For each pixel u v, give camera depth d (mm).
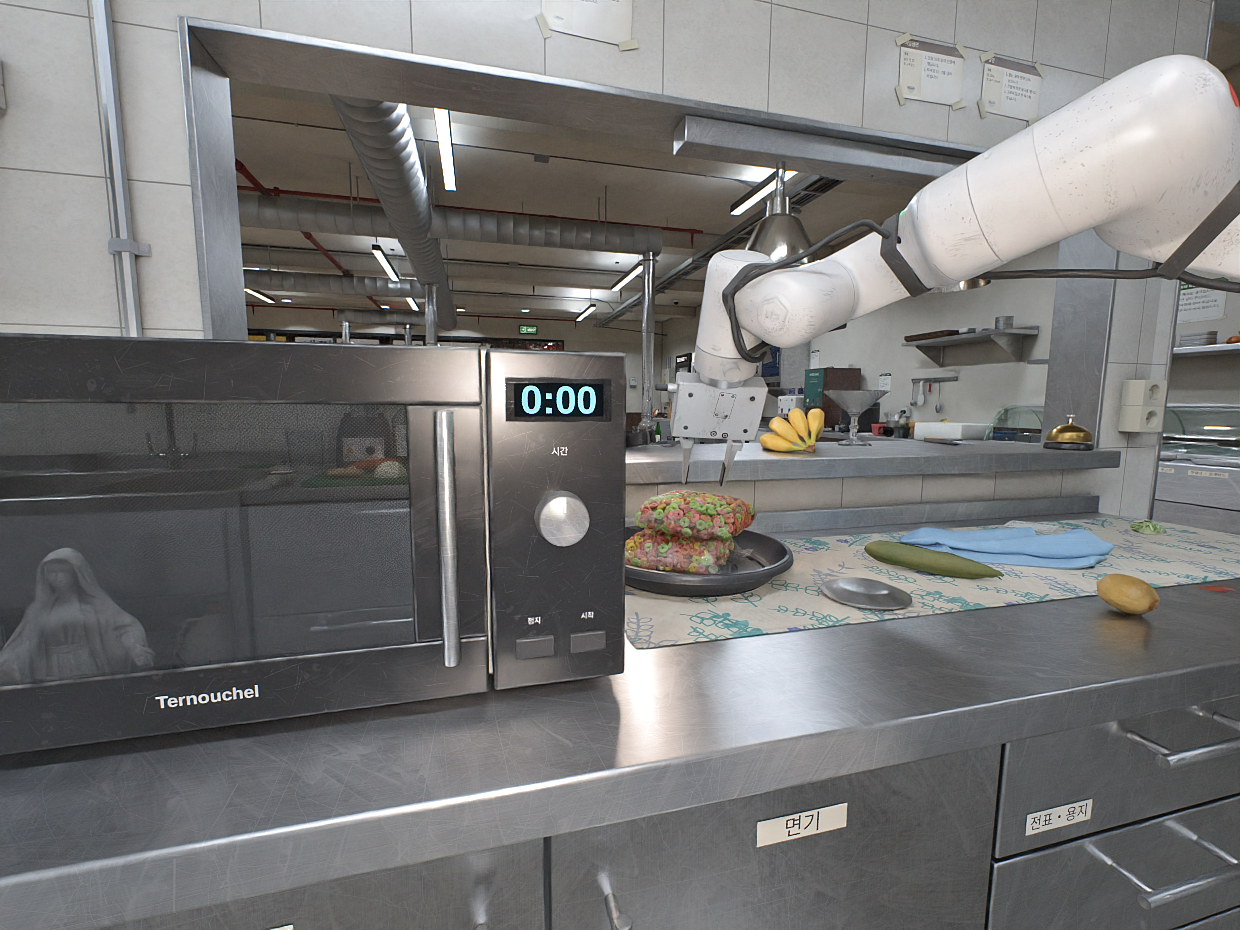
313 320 9244
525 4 834
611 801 360
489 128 2990
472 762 367
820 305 505
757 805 428
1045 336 3584
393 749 380
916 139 1036
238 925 335
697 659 517
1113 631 587
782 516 1036
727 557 842
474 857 371
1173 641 562
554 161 3743
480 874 373
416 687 413
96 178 721
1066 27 1102
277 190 4028
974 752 484
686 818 412
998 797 504
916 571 793
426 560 404
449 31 811
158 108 730
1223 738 579
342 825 316
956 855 493
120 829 307
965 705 440
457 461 402
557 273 6760
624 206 4583
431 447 396
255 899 336
